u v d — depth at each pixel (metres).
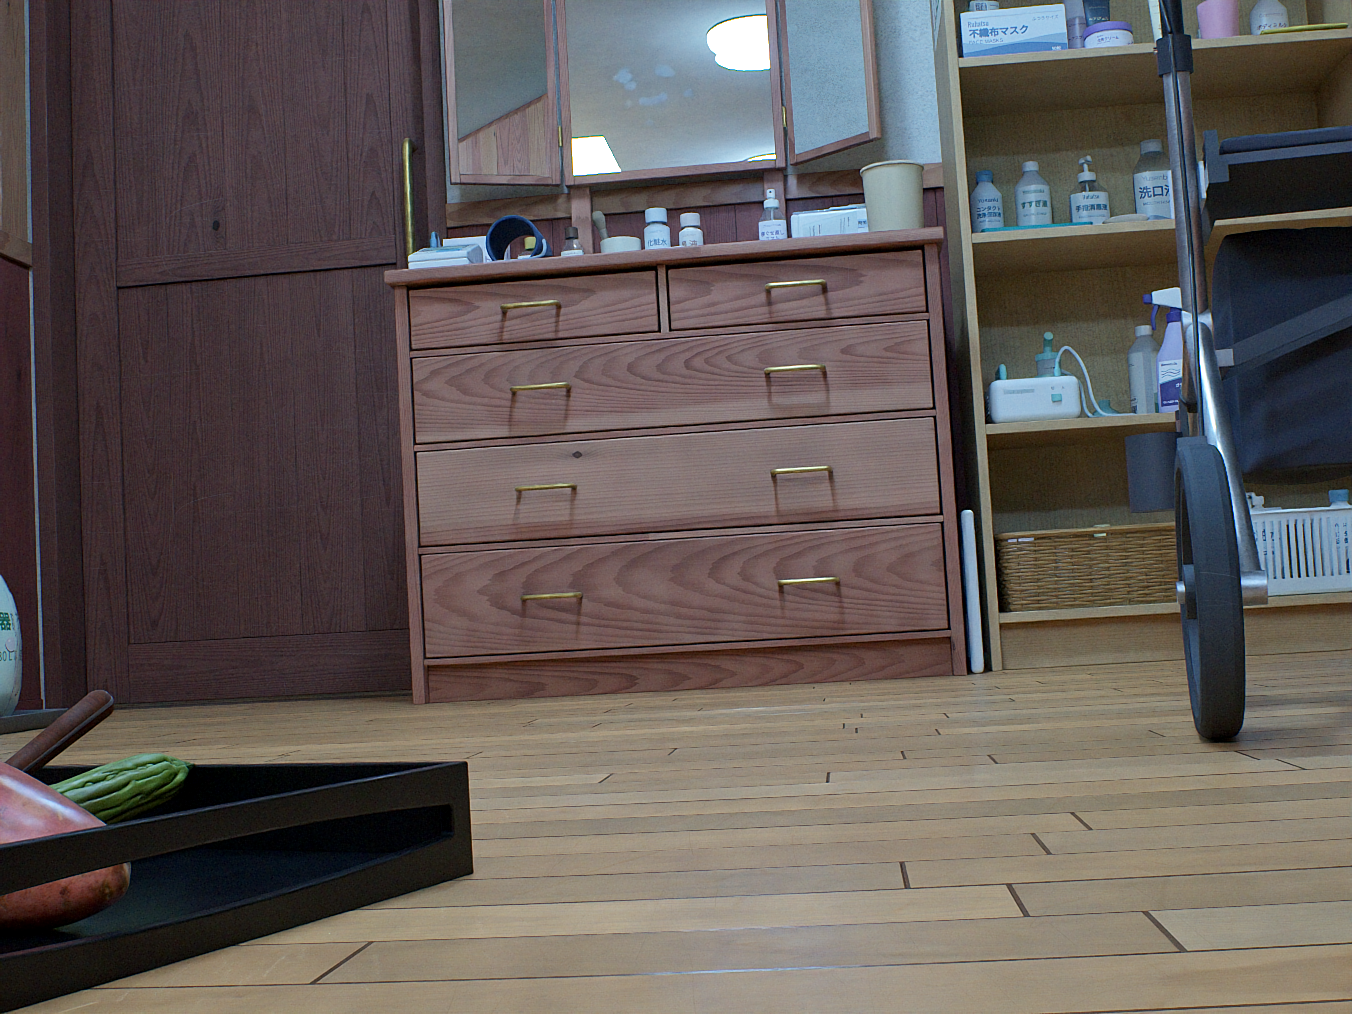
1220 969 0.506
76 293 3.481
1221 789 0.964
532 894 0.734
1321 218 2.797
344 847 0.833
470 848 0.805
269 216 3.456
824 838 0.863
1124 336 3.123
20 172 3.369
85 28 3.518
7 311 3.292
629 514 2.790
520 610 2.800
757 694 2.488
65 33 3.505
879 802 1.009
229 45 3.490
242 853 0.848
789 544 2.758
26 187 3.392
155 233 3.481
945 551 2.734
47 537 3.341
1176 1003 0.468
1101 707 1.742
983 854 0.774
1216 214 1.644
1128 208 3.138
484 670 2.826
